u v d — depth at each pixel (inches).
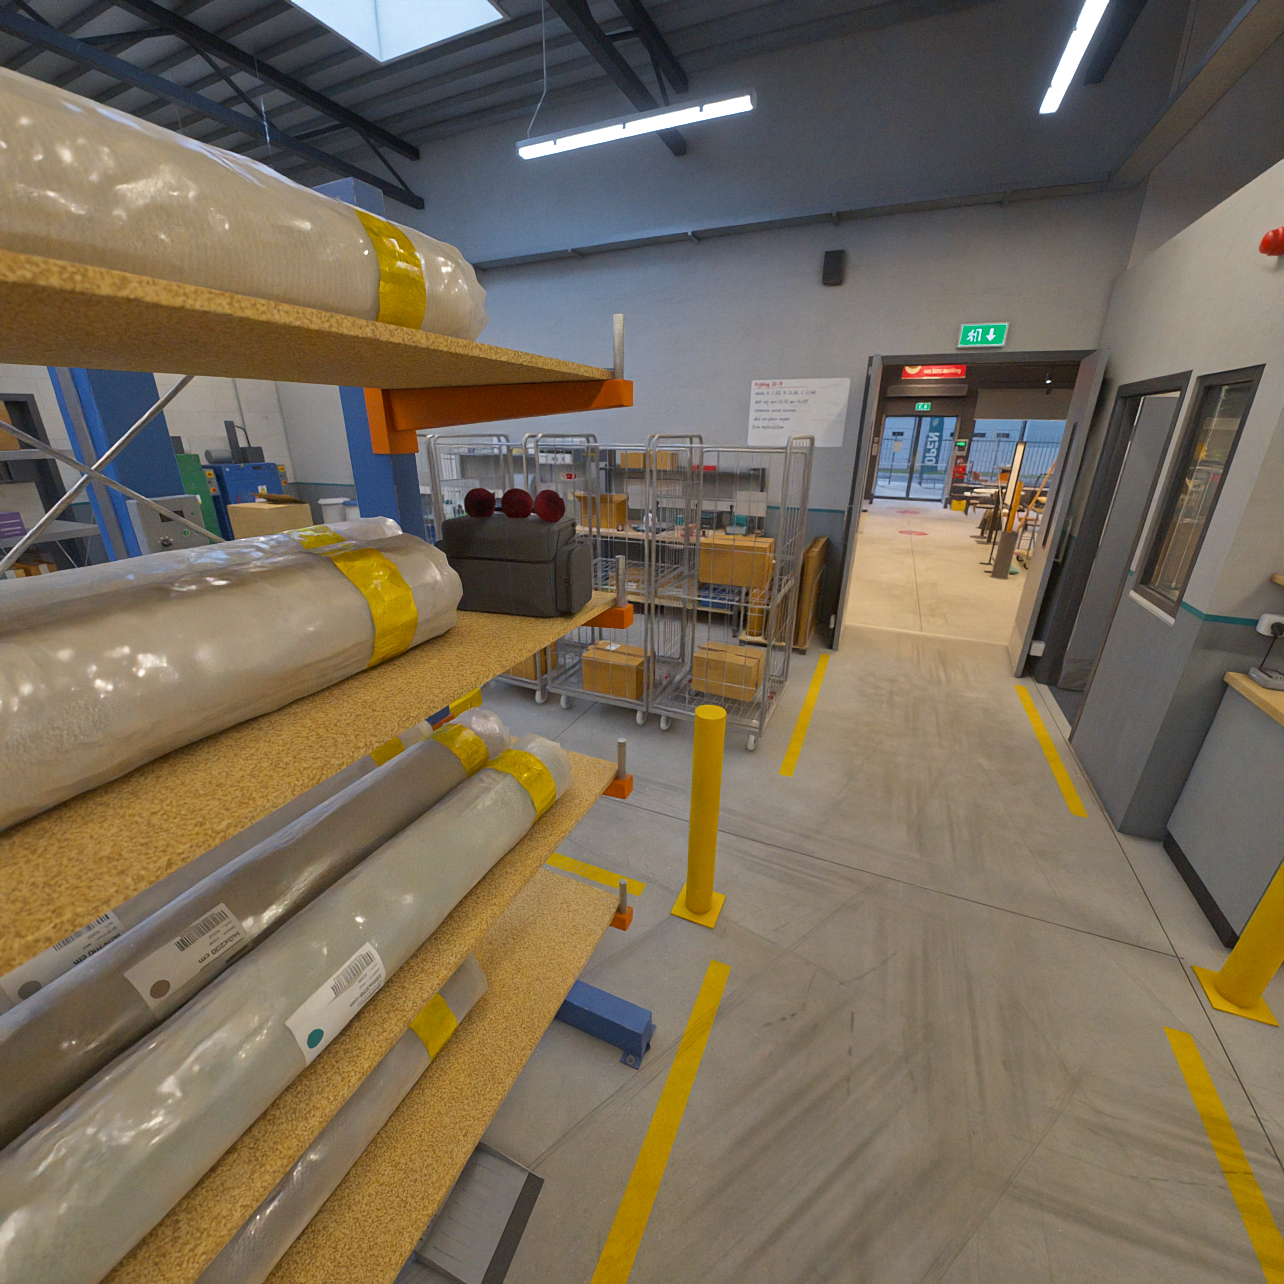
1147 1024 69.16
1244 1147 56.19
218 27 153.02
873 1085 63.23
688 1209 52.77
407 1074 40.95
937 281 168.73
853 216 169.41
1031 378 528.59
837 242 175.83
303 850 35.70
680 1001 73.11
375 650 31.28
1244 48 88.22
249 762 23.61
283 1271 32.93
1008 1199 53.02
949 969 77.24
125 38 136.01
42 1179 19.11
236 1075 23.91
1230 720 86.69
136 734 21.14
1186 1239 49.53
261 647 24.95
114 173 17.43
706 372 206.03
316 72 171.28
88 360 26.85
